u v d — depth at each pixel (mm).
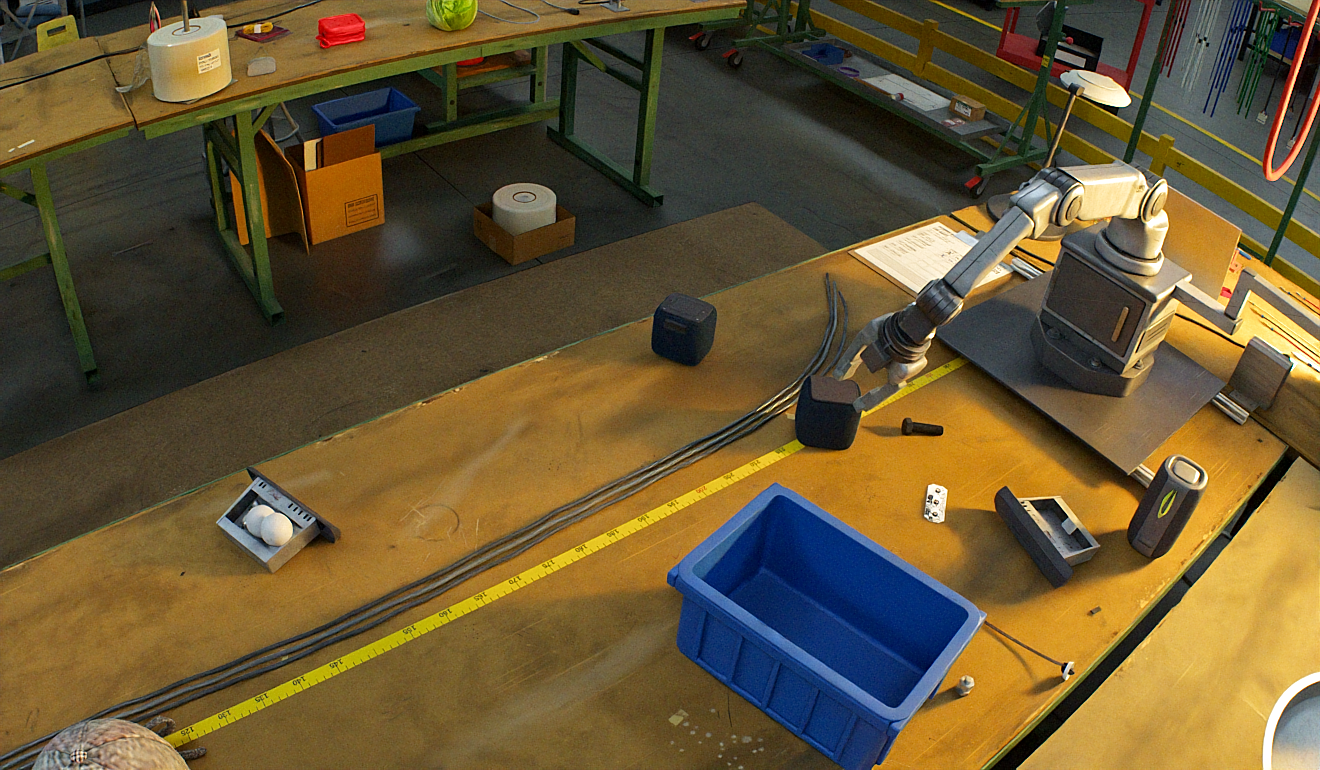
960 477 1415
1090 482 1435
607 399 1471
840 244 3712
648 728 1041
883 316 1266
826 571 1144
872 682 1095
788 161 4253
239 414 2622
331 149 3175
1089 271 1509
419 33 2735
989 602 1229
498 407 1431
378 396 2748
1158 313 1483
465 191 3752
